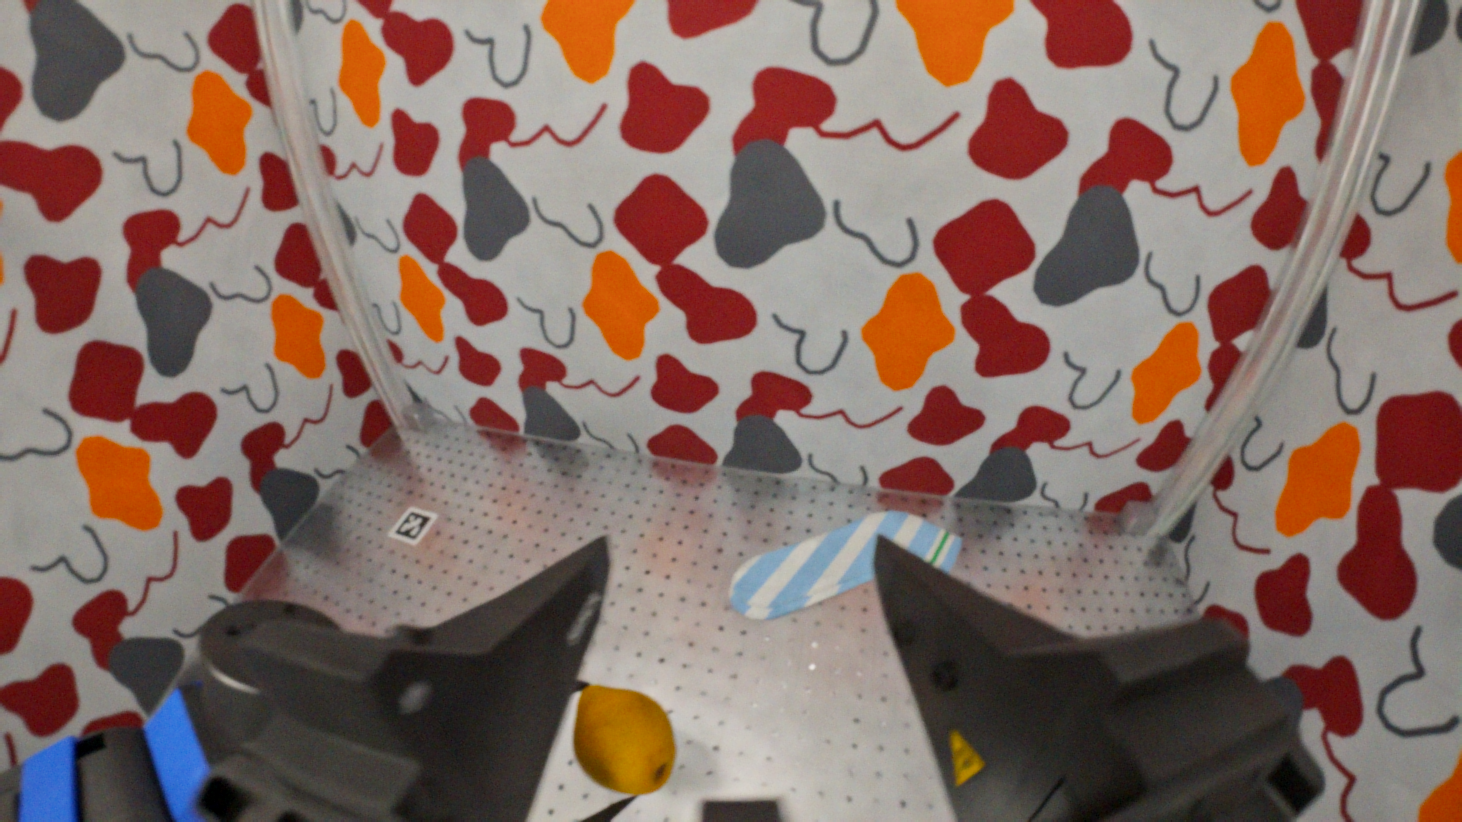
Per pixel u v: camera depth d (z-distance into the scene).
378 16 0.364
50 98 0.146
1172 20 0.231
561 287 0.551
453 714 0.056
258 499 0.499
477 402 0.720
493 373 0.670
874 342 0.506
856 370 0.532
